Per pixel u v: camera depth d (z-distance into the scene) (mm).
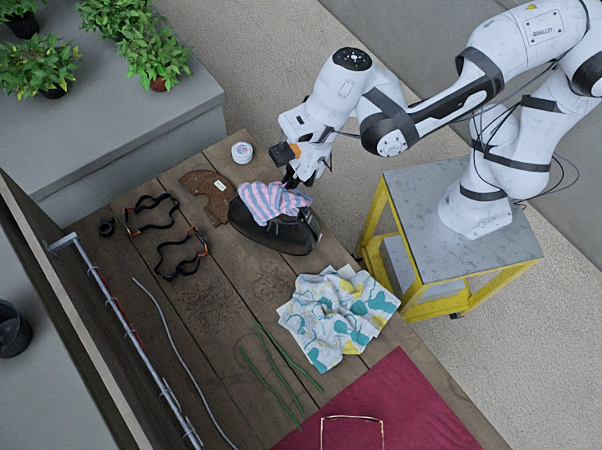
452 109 835
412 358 1221
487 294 1738
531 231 1452
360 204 2319
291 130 913
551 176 2146
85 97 1471
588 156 1932
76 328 870
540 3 807
